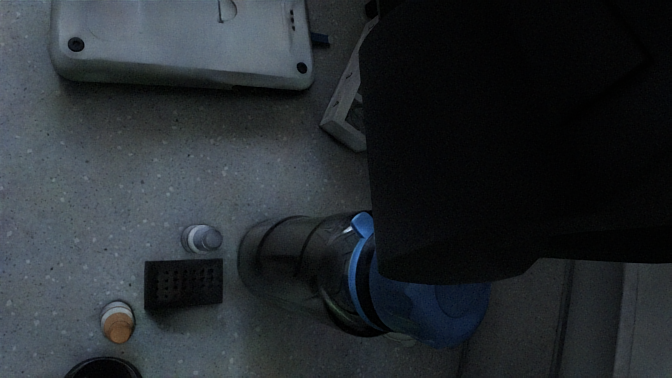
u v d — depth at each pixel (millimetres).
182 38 244
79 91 226
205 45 253
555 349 323
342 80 347
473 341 396
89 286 215
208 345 251
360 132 325
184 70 244
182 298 236
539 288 367
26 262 197
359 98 330
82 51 207
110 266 224
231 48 264
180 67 241
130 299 228
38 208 205
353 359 316
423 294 137
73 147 220
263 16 283
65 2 204
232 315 264
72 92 223
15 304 190
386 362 336
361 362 320
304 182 313
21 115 205
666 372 228
